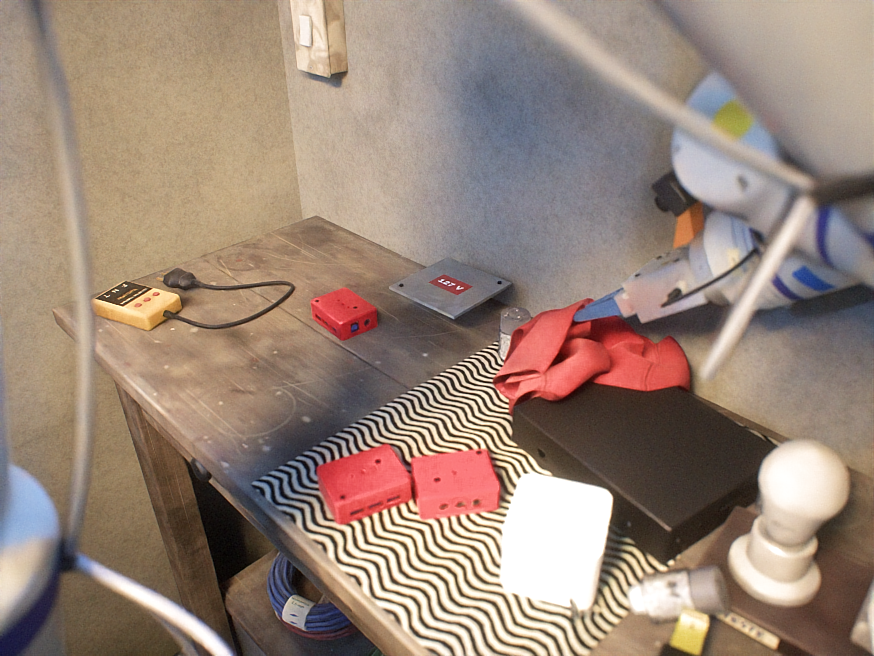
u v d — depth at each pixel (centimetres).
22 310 102.4
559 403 74.2
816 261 55.1
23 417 108.5
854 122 26.7
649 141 75.2
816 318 69.7
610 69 23.8
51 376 109.1
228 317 97.6
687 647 51.1
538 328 79.4
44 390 109.2
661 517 61.2
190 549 122.5
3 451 35.3
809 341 71.1
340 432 77.4
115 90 99.9
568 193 85.4
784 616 55.8
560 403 74.2
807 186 30.9
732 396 79.9
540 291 94.8
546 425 71.3
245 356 89.8
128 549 131.6
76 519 40.2
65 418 113.3
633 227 80.7
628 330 84.9
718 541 62.0
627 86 24.5
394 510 68.1
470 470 68.4
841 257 42.4
